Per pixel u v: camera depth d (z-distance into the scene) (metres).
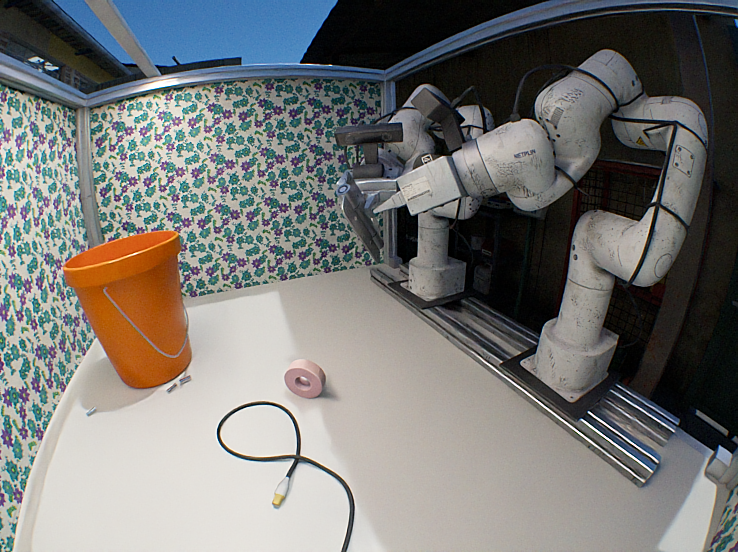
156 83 0.620
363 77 0.870
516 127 0.296
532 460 0.344
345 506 0.307
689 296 0.352
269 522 0.278
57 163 0.464
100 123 0.597
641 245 0.254
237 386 0.521
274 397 0.499
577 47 1.368
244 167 0.858
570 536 0.219
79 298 0.380
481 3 1.275
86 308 0.385
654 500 0.210
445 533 0.264
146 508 0.254
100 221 0.696
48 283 0.436
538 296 2.303
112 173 0.672
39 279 0.399
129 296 0.410
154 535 0.220
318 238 1.041
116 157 0.662
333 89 0.883
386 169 0.540
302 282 1.015
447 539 0.256
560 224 1.983
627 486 0.252
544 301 2.247
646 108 0.249
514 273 2.530
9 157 0.259
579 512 0.246
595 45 1.235
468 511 0.288
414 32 1.804
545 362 0.432
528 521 0.257
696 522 0.134
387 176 0.504
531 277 2.349
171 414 0.432
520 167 0.304
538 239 2.213
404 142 0.604
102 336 0.412
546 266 2.180
